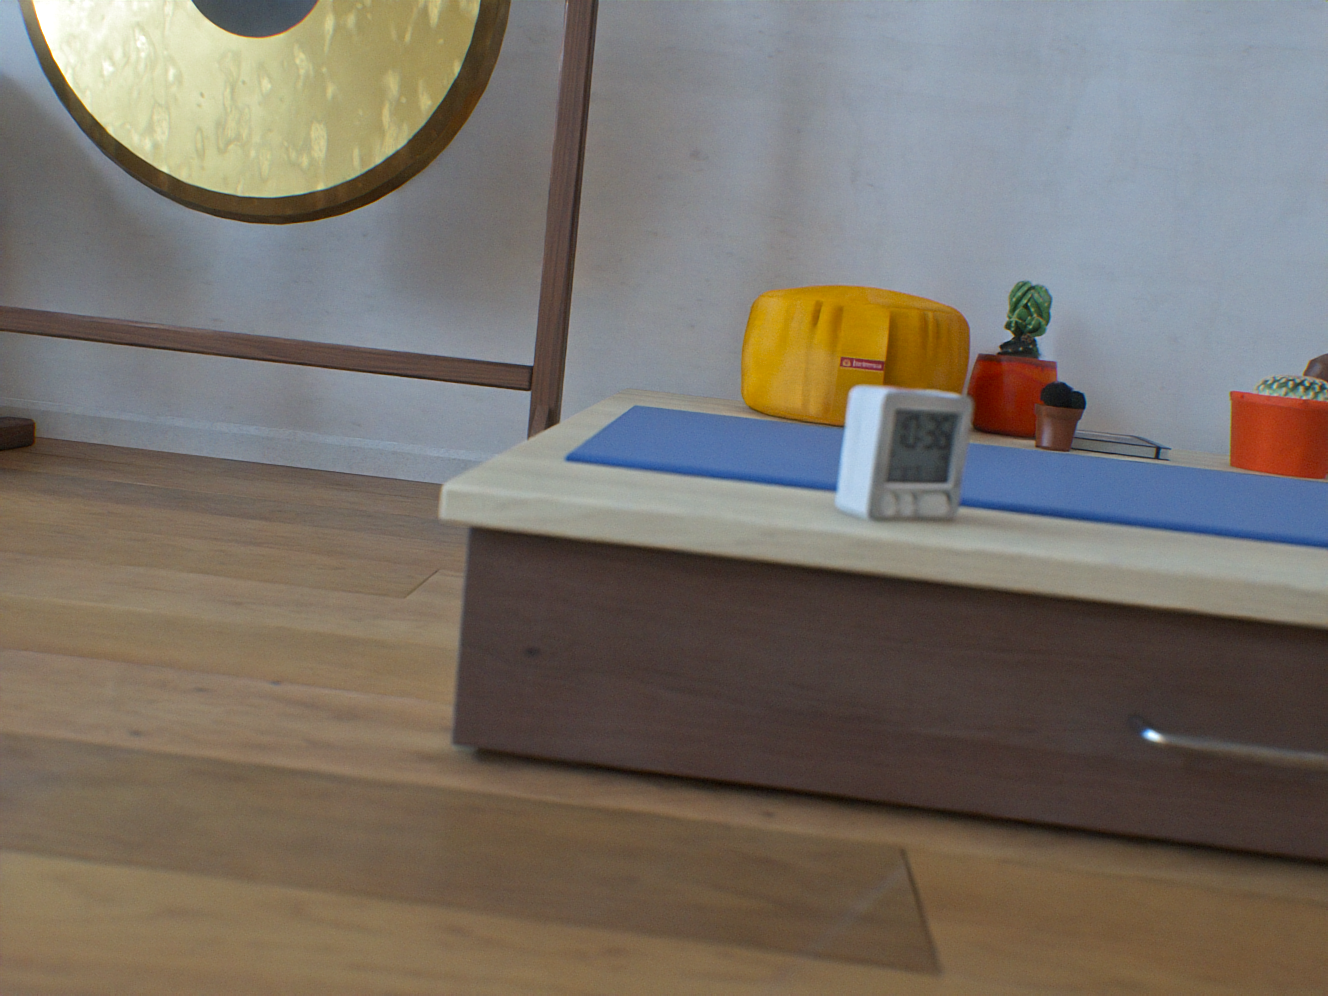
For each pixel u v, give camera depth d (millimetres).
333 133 1598
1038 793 788
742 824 762
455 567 1389
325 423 2000
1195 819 783
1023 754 785
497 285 1944
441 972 559
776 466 1011
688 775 804
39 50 1611
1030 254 1879
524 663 799
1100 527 883
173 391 2010
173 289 1983
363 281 1958
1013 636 773
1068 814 789
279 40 1583
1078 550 764
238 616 1098
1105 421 1911
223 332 1638
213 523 1486
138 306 1991
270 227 1955
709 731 797
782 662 786
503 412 1976
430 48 1572
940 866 733
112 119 1615
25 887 596
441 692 949
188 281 1979
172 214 1963
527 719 805
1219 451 1906
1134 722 767
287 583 1235
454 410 1981
